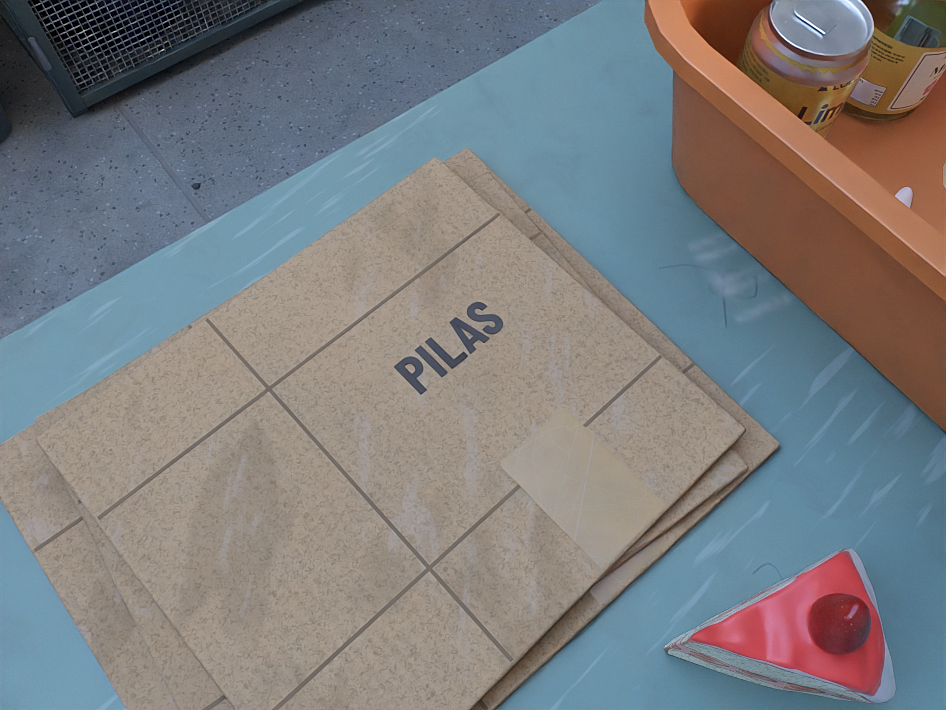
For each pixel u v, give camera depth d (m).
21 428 0.457
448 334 0.463
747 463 0.447
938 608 0.422
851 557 0.377
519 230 0.496
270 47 1.573
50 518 0.427
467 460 0.429
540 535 0.412
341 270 0.480
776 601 0.358
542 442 0.434
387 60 1.564
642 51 0.595
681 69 0.420
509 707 0.397
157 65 1.486
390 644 0.388
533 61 0.588
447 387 0.448
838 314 0.473
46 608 0.414
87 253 1.357
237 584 0.399
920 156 0.550
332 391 0.446
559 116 0.566
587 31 0.603
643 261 0.514
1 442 0.453
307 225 0.521
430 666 0.384
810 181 0.392
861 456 0.458
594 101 0.572
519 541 0.411
